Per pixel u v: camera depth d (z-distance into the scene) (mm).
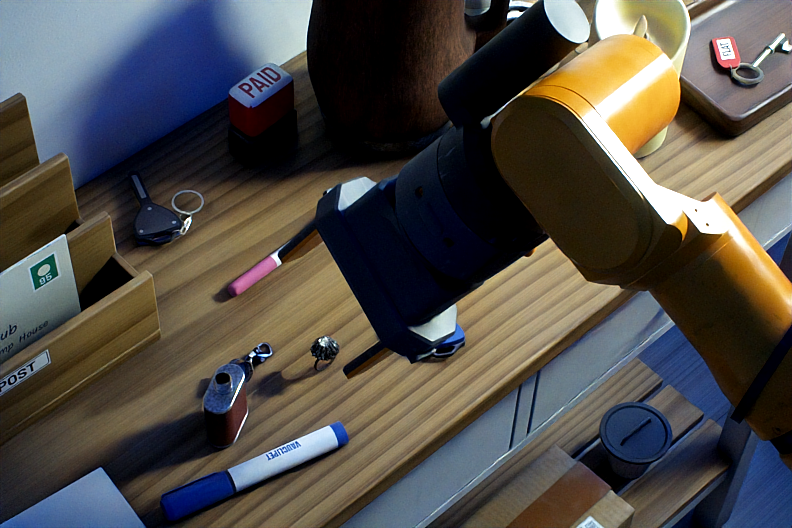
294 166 1292
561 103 860
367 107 1240
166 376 1164
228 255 1234
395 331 1015
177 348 1179
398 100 1232
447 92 941
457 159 932
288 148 1304
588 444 1919
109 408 1145
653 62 929
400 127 1258
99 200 1263
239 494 1107
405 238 982
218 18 1273
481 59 921
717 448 1915
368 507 1178
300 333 1192
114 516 1082
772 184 1323
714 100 1347
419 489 1228
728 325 887
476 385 1169
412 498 1229
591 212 872
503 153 886
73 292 1124
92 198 1264
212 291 1213
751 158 1316
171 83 1282
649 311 1351
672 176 1301
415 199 957
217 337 1187
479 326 1202
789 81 1364
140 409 1146
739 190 1295
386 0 1166
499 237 939
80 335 1107
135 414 1143
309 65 1265
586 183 866
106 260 1153
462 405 1158
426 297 995
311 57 1252
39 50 1152
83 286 1152
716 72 1367
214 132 1312
